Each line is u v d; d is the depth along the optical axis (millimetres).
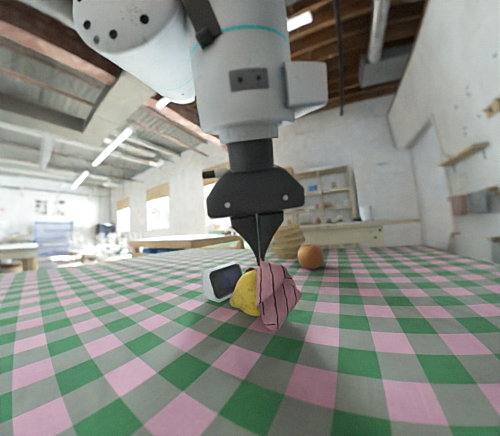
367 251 653
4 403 61
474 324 117
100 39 92
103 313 247
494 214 836
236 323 227
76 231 7506
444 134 1328
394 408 74
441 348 108
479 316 125
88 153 4930
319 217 3202
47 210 6386
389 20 1336
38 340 147
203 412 95
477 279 207
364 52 1959
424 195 2500
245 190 178
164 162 6533
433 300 193
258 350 166
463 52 744
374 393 91
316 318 219
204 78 120
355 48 1816
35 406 70
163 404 100
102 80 1752
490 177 841
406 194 2309
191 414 93
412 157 2267
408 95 1841
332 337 172
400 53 1555
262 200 183
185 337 195
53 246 6202
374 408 79
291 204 187
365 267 432
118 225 8673
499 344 80
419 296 216
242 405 101
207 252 1065
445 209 2299
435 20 856
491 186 843
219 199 181
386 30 1557
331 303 257
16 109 1683
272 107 122
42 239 6115
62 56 1257
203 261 750
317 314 229
